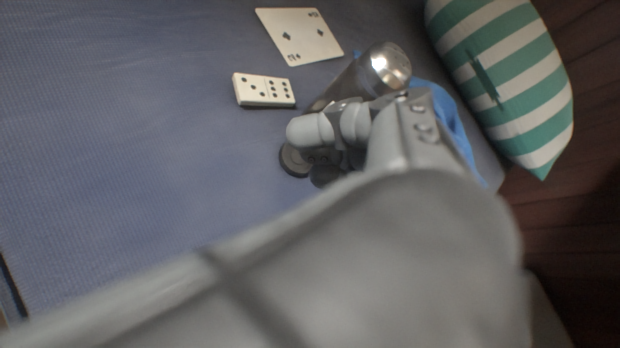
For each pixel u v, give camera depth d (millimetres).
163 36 167
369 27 342
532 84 353
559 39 564
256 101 176
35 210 113
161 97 153
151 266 127
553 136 366
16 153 114
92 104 134
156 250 130
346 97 155
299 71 220
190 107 161
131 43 155
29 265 108
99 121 133
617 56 512
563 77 367
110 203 126
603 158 576
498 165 439
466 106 441
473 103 410
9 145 114
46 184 116
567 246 680
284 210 173
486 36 355
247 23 208
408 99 58
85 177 124
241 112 178
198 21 185
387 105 59
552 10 558
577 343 740
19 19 129
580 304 702
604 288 651
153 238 131
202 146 157
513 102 365
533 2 575
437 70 441
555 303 748
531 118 362
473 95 400
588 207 622
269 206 168
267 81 186
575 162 612
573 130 596
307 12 254
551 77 354
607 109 546
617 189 576
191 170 150
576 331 732
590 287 672
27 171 115
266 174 174
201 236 142
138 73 151
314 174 128
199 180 151
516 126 373
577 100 575
